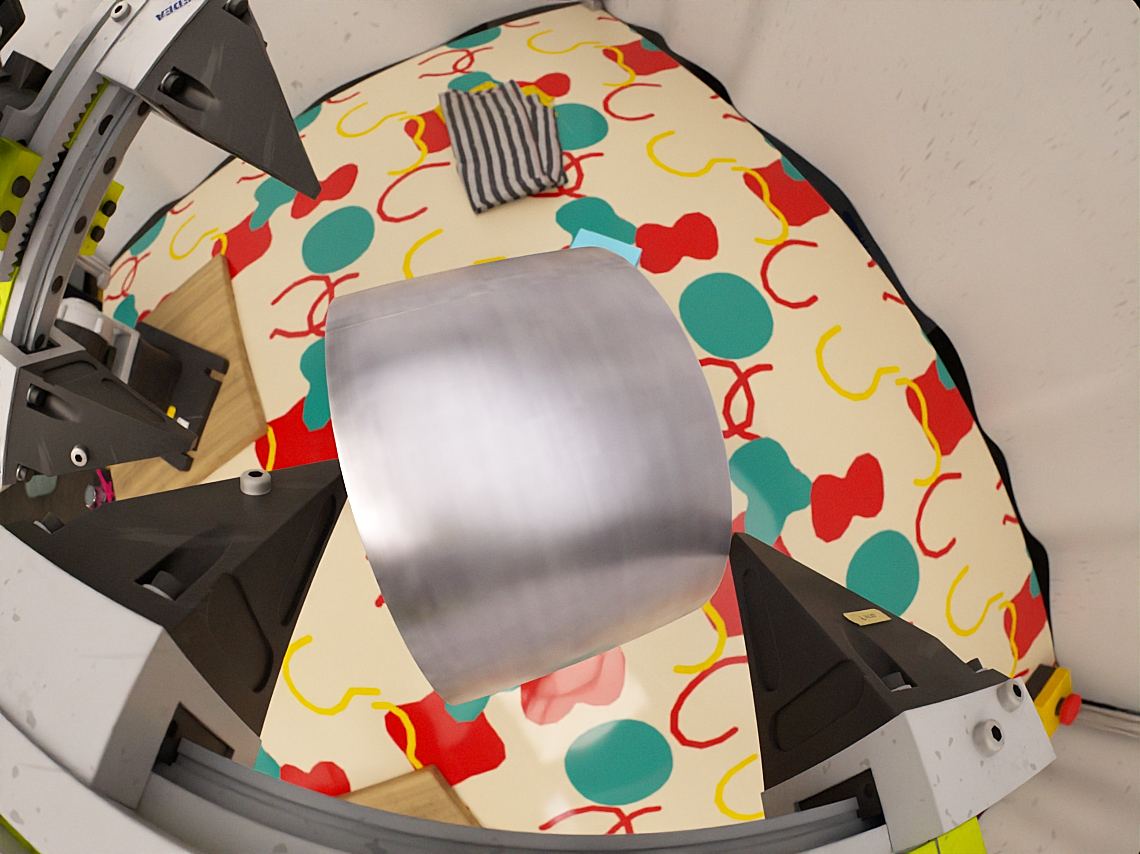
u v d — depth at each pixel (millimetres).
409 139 464
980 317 342
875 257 582
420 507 80
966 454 372
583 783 319
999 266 283
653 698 336
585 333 96
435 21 469
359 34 434
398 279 420
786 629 78
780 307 407
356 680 341
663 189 438
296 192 454
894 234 394
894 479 369
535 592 88
